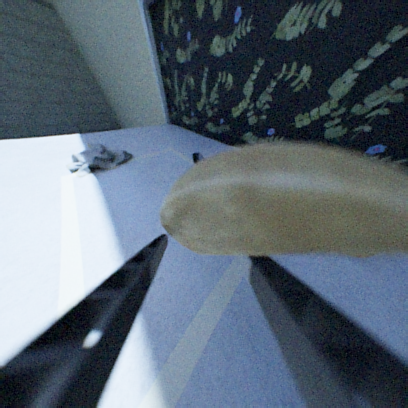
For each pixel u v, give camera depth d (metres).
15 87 2.185
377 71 0.269
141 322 0.148
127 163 0.456
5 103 2.206
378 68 0.267
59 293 0.169
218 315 0.153
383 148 0.306
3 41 1.976
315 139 0.381
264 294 0.052
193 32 0.506
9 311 0.159
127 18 0.871
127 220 0.259
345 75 0.292
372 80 0.276
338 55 0.288
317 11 0.284
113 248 0.213
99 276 0.183
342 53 0.284
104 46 1.399
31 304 0.162
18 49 2.058
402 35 0.242
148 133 0.772
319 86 0.325
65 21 2.045
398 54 0.250
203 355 0.132
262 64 0.390
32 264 0.196
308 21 0.296
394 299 0.177
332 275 0.192
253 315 0.155
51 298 0.166
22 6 1.949
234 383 0.122
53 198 0.304
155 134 0.761
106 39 1.274
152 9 0.608
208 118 0.658
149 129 0.848
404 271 0.203
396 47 0.249
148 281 0.061
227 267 0.194
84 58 2.380
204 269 0.191
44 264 0.195
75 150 0.527
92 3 1.132
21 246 0.216
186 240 0.088
